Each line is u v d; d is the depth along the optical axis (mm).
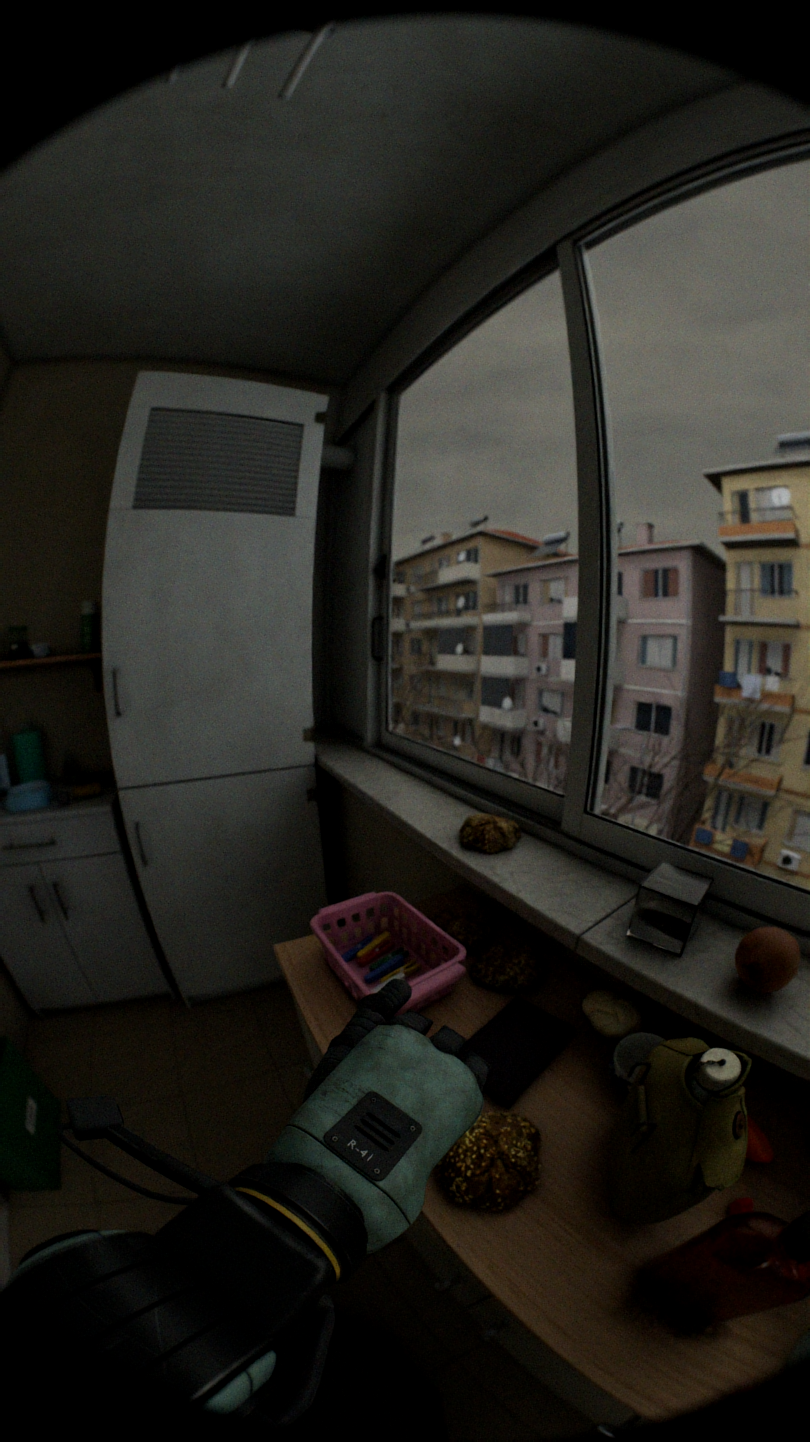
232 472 932
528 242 485
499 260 590
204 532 933
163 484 829
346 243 607
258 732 1144
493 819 712
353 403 1344
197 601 967
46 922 818
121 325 669
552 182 378
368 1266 377
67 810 863
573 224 388
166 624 927
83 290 434
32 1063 596
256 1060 961
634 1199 159
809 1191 130
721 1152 140
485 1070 204
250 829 1170
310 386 1340
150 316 689
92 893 924
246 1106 782
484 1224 190
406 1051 181
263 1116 763
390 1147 123
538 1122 306
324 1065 173
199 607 974
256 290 735
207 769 1065
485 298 668
